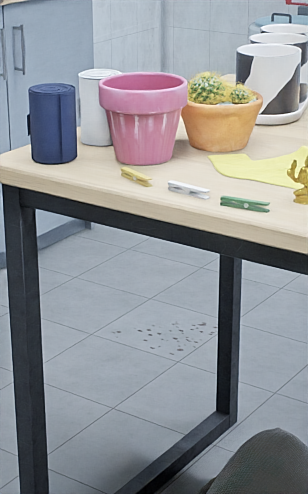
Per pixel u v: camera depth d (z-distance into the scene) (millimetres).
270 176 1588
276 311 3137
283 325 3047
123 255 3568
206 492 2236
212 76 1713
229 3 4677
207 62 4841
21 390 1835
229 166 1632
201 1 4759
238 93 1709
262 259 1447
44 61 3361
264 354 2878
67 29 3423
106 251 3604
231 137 1706
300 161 1650
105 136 1755
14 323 1792
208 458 2400
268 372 2781
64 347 2929
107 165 1658
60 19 3383
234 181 1575
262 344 2934
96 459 2401
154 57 4918
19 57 3258
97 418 2570
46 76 3384
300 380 2739
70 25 3431
